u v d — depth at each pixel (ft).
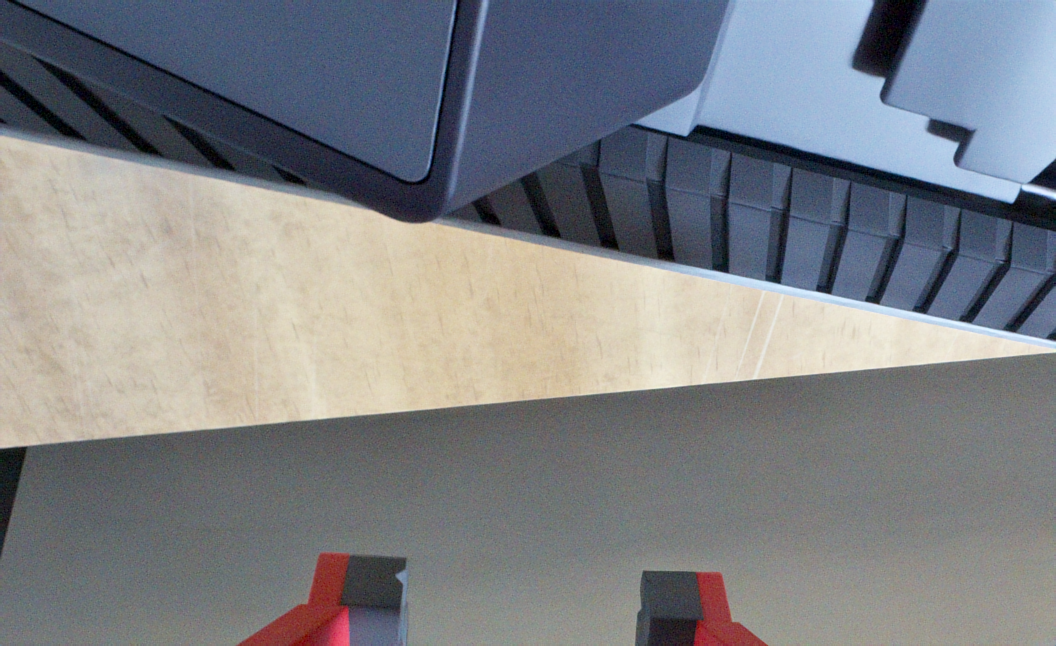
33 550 1.558
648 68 0.513
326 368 1.326
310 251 1.220
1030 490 1.722
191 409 1.332
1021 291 0.691
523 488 1.666
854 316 1.410
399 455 1.684
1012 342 1.486
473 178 0.453
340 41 0.415
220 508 1.614
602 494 1.669
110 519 1.593
